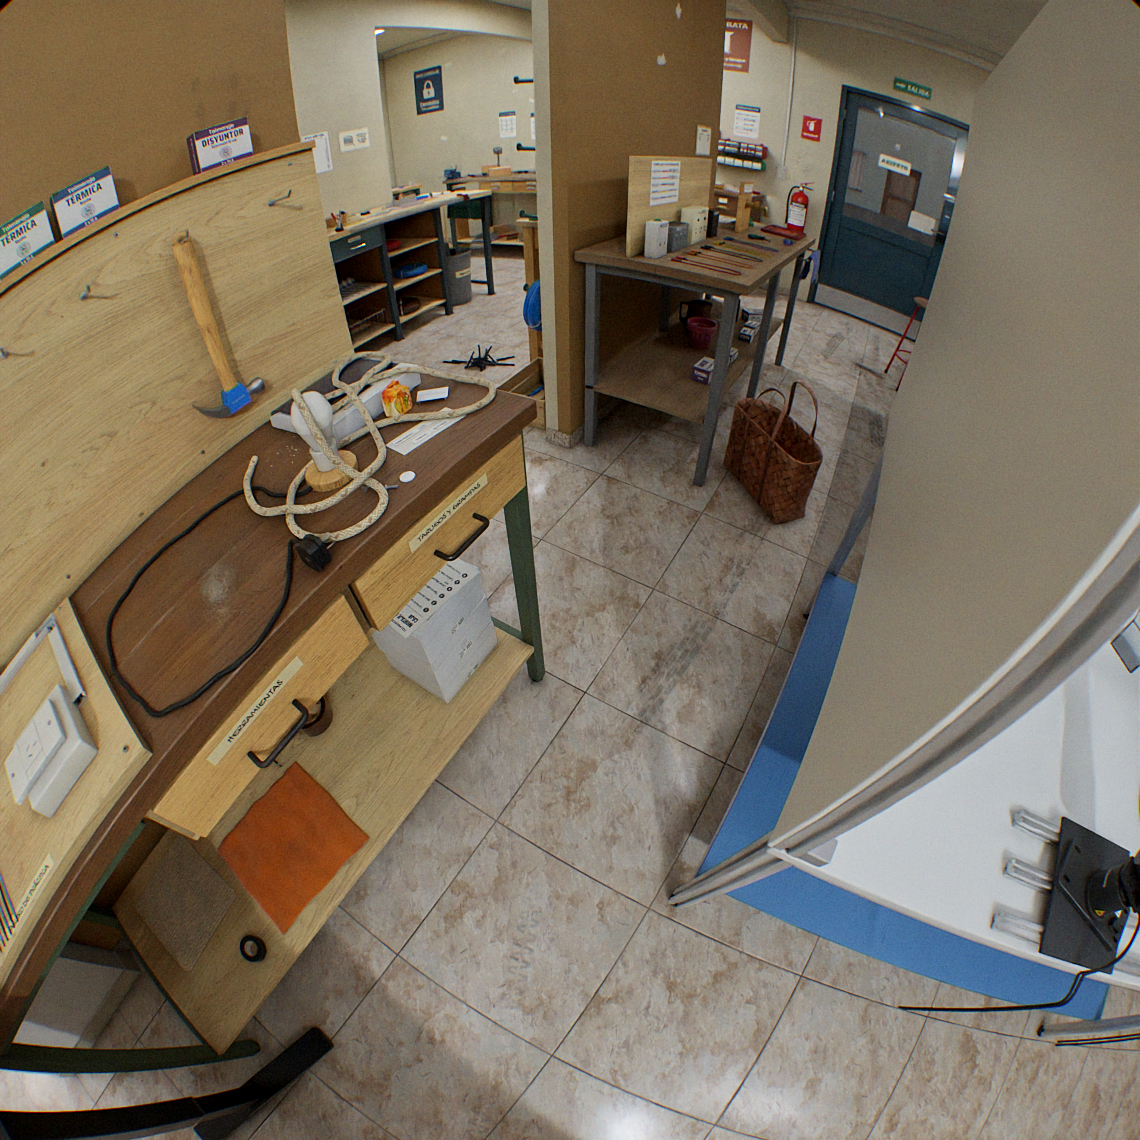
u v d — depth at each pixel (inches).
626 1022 34.20
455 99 134.80
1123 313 3.85
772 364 106.95
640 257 55.44
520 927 40.08
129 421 20.88
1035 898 14.22
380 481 25.38
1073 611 5.29
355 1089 28.31
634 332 84.15
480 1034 33.34
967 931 14.23
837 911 32.04
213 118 15.71
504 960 38.03
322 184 88.31
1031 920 13.60
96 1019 23.85
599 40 35.70
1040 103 5.10
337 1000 34.11
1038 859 15.40
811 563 67.13
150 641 18.99
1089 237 4.61
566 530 70.94
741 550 68.56
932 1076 25.30
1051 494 6.51
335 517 23.74
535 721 53.36
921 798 18.47
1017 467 8.45
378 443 26.73
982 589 8.87
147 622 19.69
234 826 37.19
